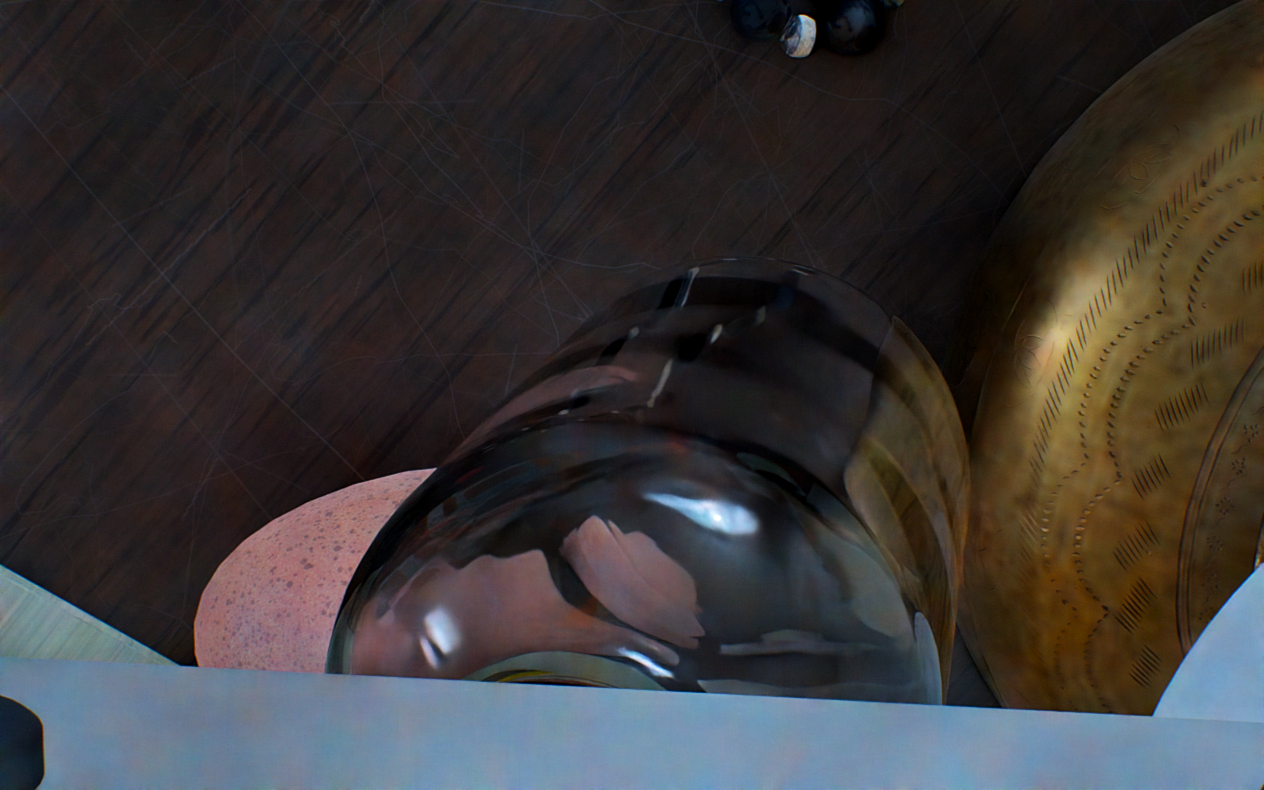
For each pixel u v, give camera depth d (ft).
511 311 1.131
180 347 1.089
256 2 1.035
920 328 1.202
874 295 1.186
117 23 1.021
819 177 1.150
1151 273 0.907
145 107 1.039
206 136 1.052
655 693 0.235
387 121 1.074
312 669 0.999
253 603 1.016
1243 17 0.957
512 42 1.076
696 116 1.118
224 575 1.040
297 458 1.129
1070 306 0.926
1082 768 0.222
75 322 1.069
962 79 1.151
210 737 0.219
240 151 1.060
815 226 1.160
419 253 1.105
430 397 1.137
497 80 1.082
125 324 1.077
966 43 1.144
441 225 1.102
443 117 1.081
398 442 1.141
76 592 1.124
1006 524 0.958
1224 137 0.908
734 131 1.127
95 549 1.118
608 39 1.089
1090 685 0.971
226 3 1.031
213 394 1.103
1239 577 0.920
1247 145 0.903
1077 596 0.949
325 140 1.069
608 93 1.100
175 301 1.079
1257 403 0.898
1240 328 0.896
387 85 1.067
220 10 1.031
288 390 1.114
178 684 0.231
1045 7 1.149
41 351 1.070
